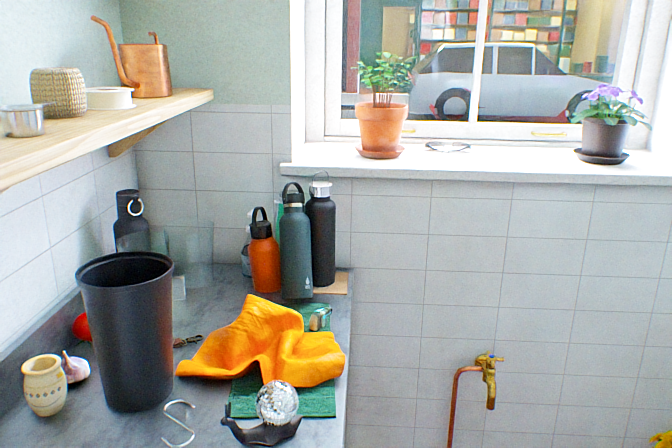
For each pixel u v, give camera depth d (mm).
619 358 1524
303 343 1102
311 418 899
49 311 1038
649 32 1532
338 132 1690
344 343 1118
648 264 1433
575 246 1428
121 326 842
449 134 1674
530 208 1402
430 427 1630
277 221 1347
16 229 938
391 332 1536
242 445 838
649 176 1335
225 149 1394
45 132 725
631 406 1571
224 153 1397
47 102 747
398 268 1473
